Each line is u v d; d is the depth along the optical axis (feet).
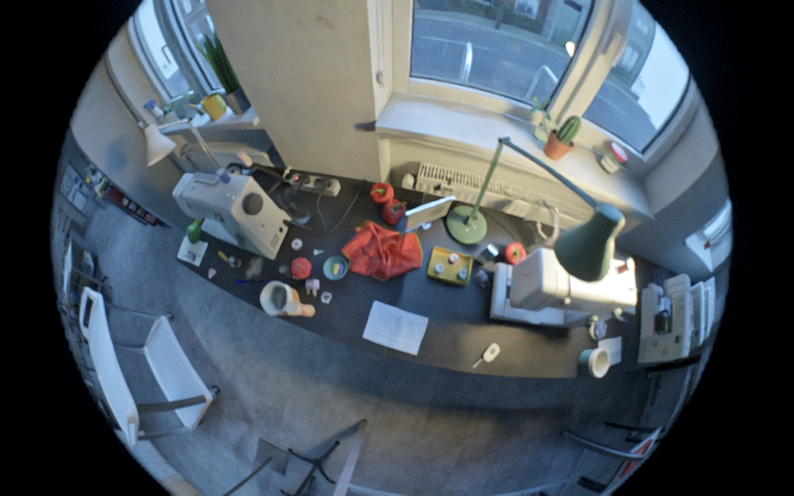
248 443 2.744
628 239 2.074
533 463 2.401
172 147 1.300
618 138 1.510
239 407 3.159
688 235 1.162
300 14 0.972
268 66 1.434
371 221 2.409
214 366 3.530
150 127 1.042
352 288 2.086
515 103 1.830
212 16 0.806
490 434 2.977
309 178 2.490
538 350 1.734
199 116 2.364
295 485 2.335
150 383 2.840
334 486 2.439
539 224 2.334
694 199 0.759
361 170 2.703
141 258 4.703
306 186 2.494
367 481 2.555
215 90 2.404
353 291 2.073
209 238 2.348
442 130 1.825
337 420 3.241
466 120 1.908
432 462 2.773
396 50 1.666
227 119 2.154
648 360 1.174
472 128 1.851
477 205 1.983
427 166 2.754
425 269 2.161
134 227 5.335
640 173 1.633
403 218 2.420
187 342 3.697
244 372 3.561
